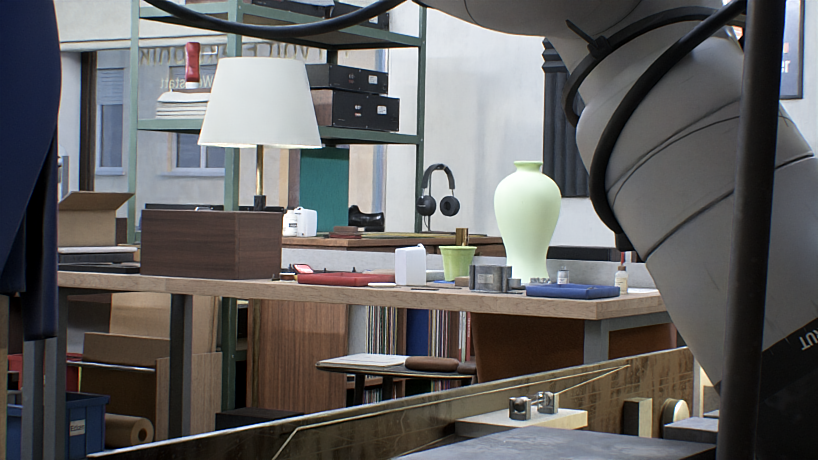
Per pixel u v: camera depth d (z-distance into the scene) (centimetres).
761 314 27.3
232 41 507.8
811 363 49.7
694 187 51.6
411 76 677.6
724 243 51.0
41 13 225.6
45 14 226.2
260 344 507.8
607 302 326.9
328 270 419.2
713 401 97.3
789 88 589.7
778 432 50.7
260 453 51.8
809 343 49.8
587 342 328.3
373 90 601.3
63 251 421.9
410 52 677.9
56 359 407.3
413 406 59.4
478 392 64.5
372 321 509.8
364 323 507.2
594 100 53.8
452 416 62.7
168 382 483.1
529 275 378.9
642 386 79.2
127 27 758.6
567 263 392.3
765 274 27.3
